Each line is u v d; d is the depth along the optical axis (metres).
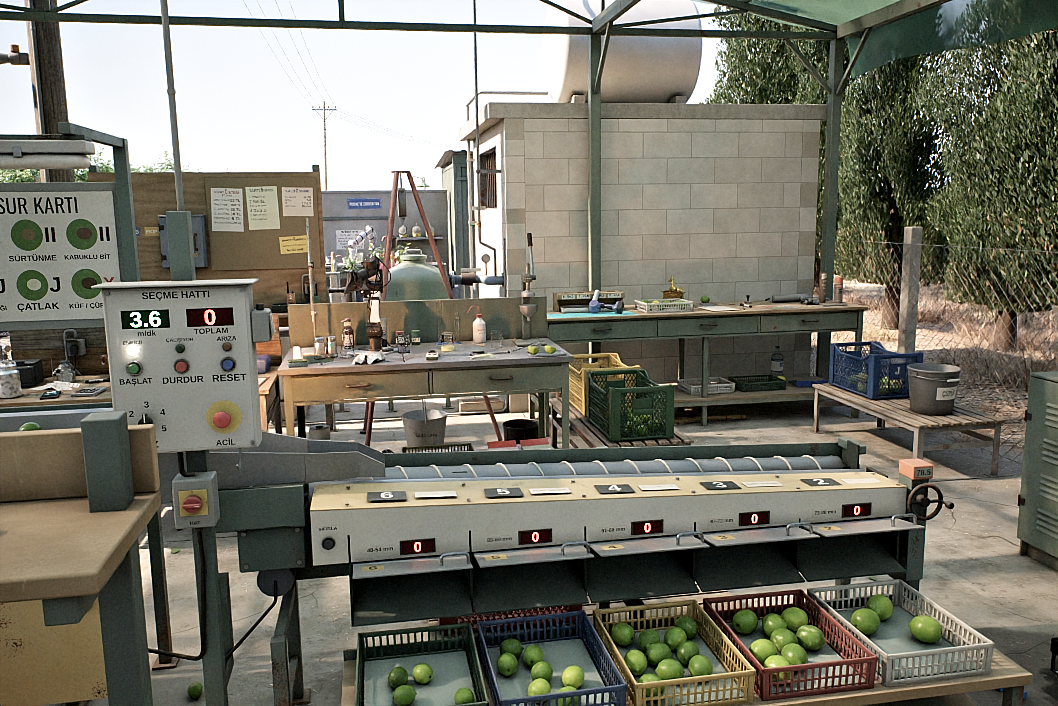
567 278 6.765
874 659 2.224
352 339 4.810
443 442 5.847
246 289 2.120
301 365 4.272
